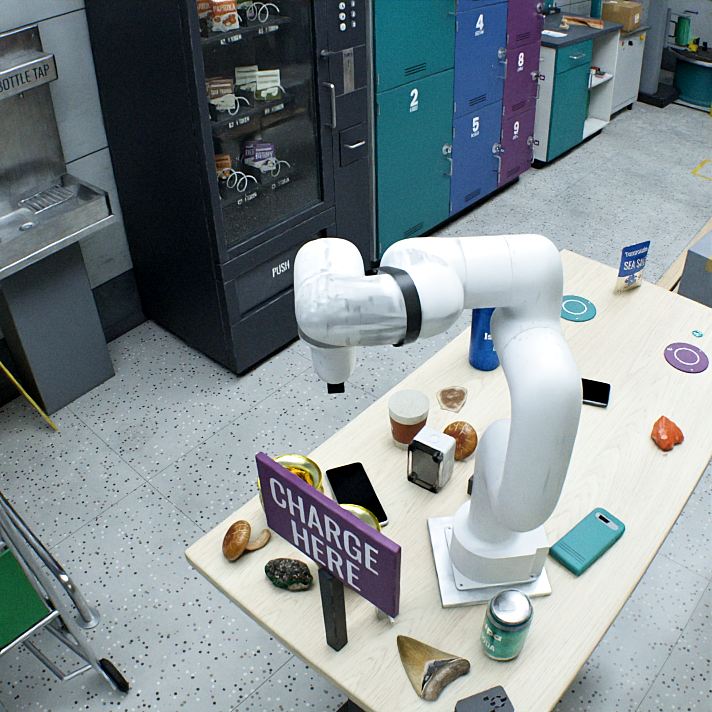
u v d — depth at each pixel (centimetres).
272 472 82.7
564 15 481.8
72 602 207.7
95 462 258.1
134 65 234.1
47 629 183.7
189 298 286.8
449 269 71.8
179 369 302.0
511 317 79.3
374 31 279.5
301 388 290.3
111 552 224.5
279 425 273.2
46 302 257.4
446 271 71.1
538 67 394.5
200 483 249.7
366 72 273.9
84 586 212.9
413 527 116.2
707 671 180.1
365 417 138.0
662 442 126.6
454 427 127.7
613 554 109.3
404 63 301.6
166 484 249.4
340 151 281.8
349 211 302.1
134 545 227.1
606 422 134.3
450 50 323.1
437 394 142.7
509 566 102.1
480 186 395.9
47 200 248.6
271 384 292.8
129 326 324.3
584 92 456.7
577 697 178.9
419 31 300.0
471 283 73.6
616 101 531.4
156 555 223.9
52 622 201.1
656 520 114.2
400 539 114.3
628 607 201.6
